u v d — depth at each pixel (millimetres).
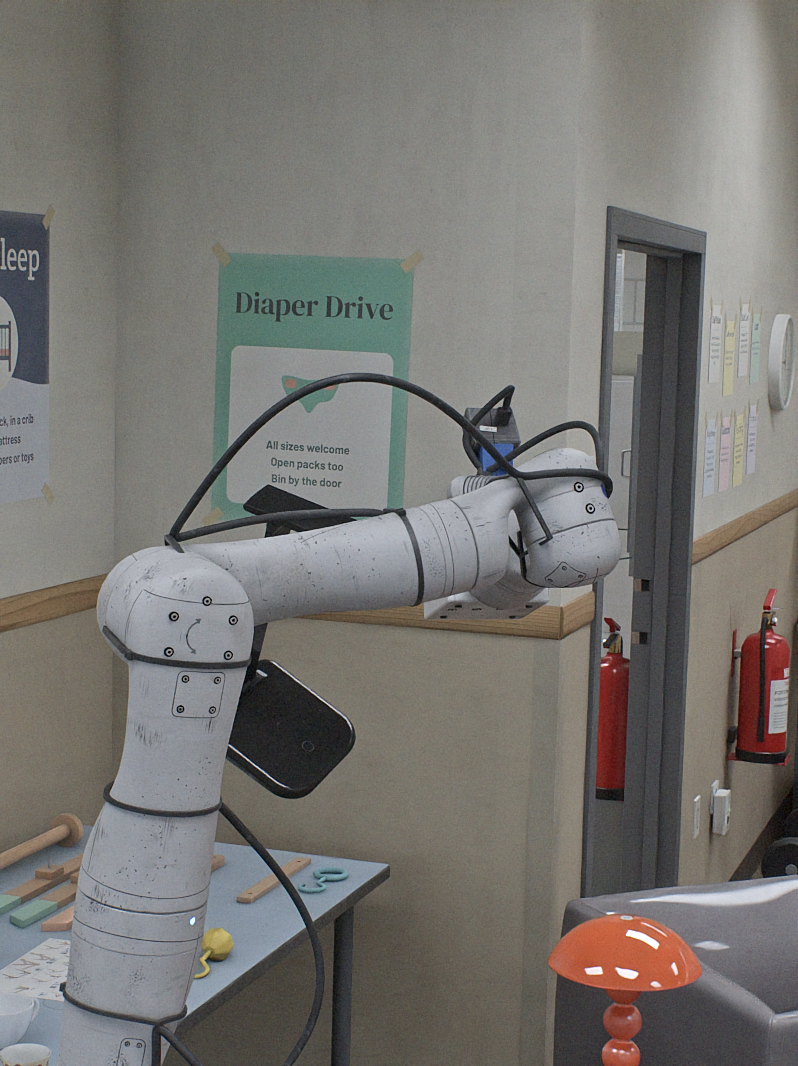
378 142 3884
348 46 3886
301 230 3958
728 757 5837
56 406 3903
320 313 3959
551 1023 3984
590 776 4130
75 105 3899
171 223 4055
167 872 1312
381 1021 4065
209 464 4078
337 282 3940
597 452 1526
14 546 3784
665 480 4998
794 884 3845
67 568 3987
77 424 3989
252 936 3356
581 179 3791
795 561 7001
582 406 3912
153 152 4054
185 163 4031
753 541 6071
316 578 1379
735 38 5243
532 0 3749
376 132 3883
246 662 1313
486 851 3949
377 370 3929
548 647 3861
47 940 3303
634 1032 2048
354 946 4070
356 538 1379
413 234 3877
